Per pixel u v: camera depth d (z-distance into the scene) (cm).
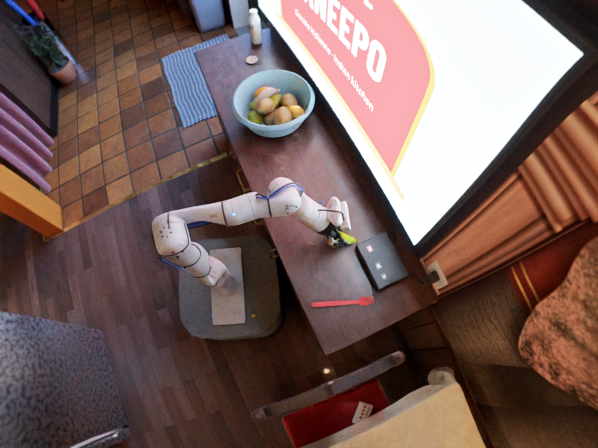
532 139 48.1
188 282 153.4
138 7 282.0
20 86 184.4
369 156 106.2
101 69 248.2
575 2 32.8
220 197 201.1
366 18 69.8
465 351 102.5
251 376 166.5
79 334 143.7
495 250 71.1
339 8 78.5
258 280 153.7
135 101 231.0
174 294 181.3
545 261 55.2
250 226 194.6
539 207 52.6
